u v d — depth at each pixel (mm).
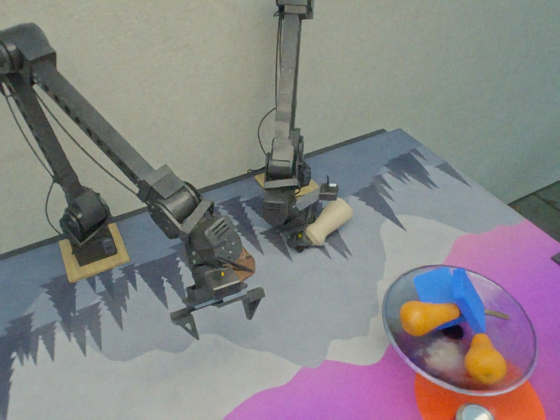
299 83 1355
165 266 1142
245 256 1142
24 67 772
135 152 766
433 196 1341
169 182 751
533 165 2498
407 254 1172
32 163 1104
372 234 1225
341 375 928
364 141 1553
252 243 1201
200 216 741
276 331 1004
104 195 1261
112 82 1079
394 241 1206
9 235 1193
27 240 1229
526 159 2410
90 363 948
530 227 1246
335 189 1062
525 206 2627
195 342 984
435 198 1335
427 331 875
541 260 1158
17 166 1091
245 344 980
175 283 1102
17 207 1156
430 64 1586
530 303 1060
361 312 1041
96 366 943
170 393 900
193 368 939
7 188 1112
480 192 1355
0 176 1085
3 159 1064
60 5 929
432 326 872
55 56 790
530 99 2057
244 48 1194
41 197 1171
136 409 877
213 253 711
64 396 896
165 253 1174
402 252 1177
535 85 2005
